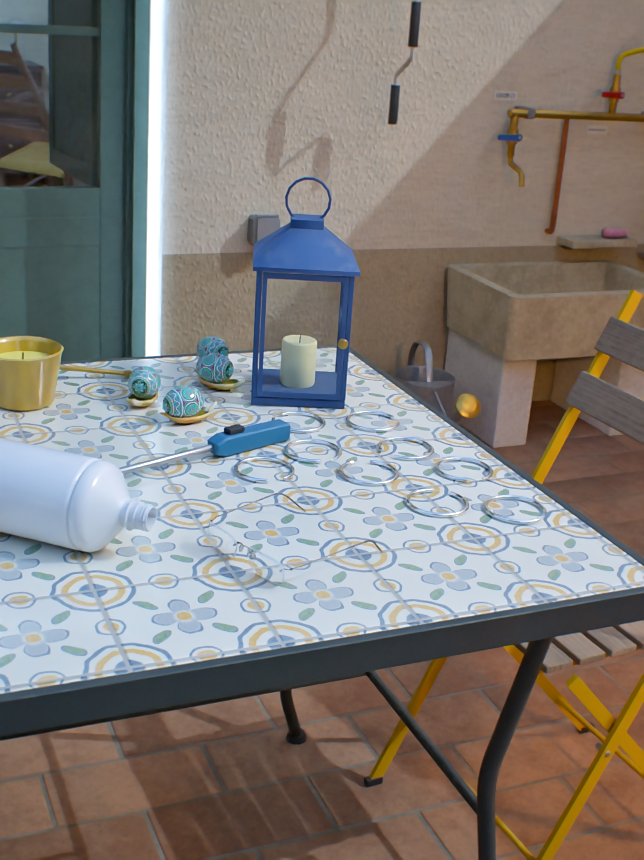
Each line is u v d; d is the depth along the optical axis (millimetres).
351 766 2032
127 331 3499
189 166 3201
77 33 3160
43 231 3309
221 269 3350
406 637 1042
